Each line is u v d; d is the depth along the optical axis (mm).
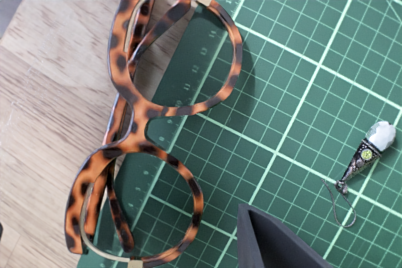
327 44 175
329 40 175
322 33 175
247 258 93
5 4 611
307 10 175
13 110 194
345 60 175
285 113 179
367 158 168
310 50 176
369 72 174
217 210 184
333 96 176
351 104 176
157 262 172
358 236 179
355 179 178
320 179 179
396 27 171
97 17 187
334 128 177
